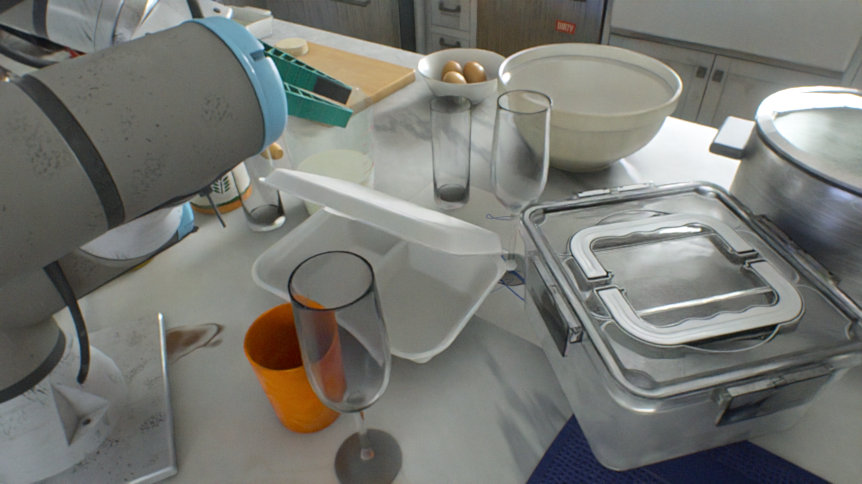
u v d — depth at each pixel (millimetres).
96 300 616
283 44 1130
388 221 480
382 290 618
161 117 235
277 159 816
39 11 360
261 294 620
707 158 832
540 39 2370
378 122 942
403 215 480
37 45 1216
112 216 235
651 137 740
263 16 1297
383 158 848
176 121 239
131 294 623
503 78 819
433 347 554
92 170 217
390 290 619
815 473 444
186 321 589
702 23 1934
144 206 248
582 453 460
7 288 374
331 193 511
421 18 2664
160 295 621
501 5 2391
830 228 477
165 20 396
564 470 449
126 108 225
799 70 1871
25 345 399
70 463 444
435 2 2597
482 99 965
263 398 512
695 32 1964
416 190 778
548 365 536
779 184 505
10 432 410
